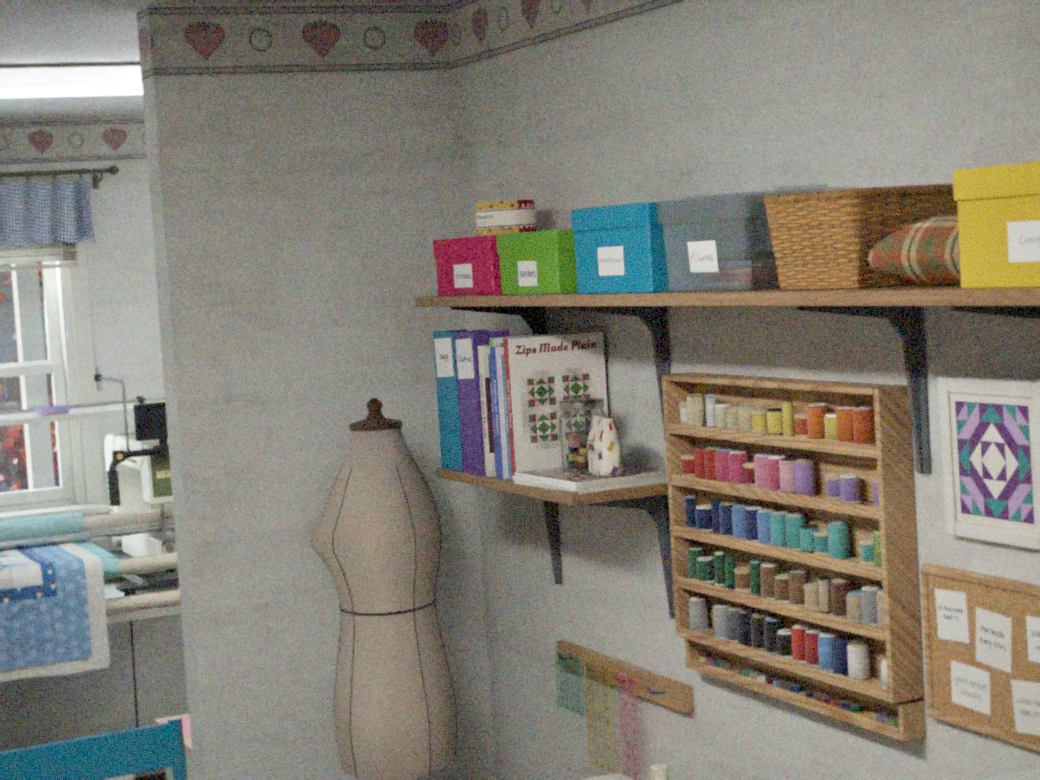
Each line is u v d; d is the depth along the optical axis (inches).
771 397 122.61
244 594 160.04
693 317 131.20
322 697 163.17
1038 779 92.14
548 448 141.36
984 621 104.19
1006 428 100.99
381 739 150.19
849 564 112.52
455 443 149.32
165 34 155.48
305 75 160.44
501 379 141.40
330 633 163.24
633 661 143.75
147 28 155.49
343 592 153.02
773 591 122.32
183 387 157.27
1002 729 103.60
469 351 145.09
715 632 128.63
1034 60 97.39
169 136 155.99
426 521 152.50
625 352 140.70
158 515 244.47
